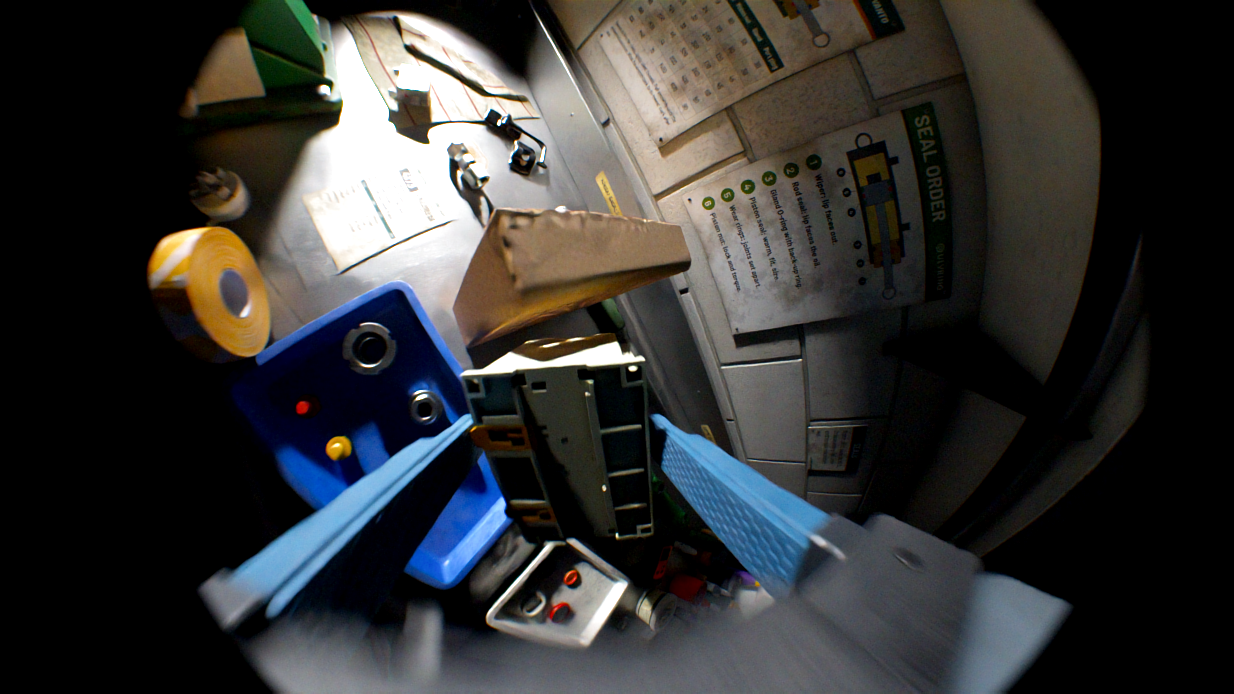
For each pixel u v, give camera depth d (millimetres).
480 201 260
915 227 190
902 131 143
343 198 123
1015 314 101
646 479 117
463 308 181
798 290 342
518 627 158
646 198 407
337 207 119
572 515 114
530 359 111
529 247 103
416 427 171
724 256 385
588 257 133
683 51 220
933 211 164
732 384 526
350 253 135
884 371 307
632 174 392
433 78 179
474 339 185
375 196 150
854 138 185
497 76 267
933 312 218
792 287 345
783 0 119
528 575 196
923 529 247
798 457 523
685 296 477
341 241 126
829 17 109
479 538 175
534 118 337
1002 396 98
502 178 287
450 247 227
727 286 411
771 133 245
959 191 132
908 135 141
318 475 84
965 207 134
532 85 319
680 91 263
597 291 143
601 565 282
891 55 101
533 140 335
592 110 317
